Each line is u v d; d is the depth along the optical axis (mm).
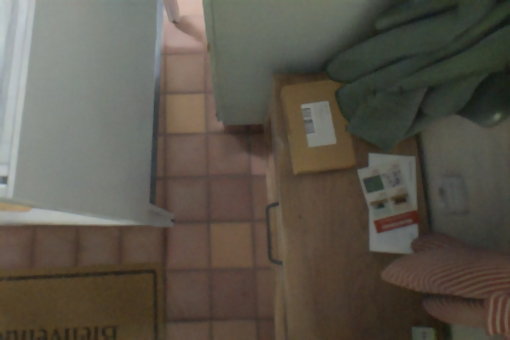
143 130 1393
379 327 1389
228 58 1534
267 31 1342
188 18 2579
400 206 1475
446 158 1380
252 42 1414
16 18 630
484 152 1174
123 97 1137
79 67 809
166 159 2379
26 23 621
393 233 1455
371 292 1415
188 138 2404
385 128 1254
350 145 1449
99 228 2300
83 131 831
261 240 2264
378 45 1124
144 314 2187
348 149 1446
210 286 2216
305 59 1558
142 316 2185
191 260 2249
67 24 751
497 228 1128
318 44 1440
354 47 1230
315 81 1592
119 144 1096
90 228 2302
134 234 2288
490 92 1084
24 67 604
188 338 2161
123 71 1137
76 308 2202
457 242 1185
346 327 1392
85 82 842
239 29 1325
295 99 1492
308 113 1479
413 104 1131
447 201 1267
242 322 2172
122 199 1125
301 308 1409
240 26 1307
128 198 1190
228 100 1993
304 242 1457
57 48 708
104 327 2178
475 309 892
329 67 1349
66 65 746
